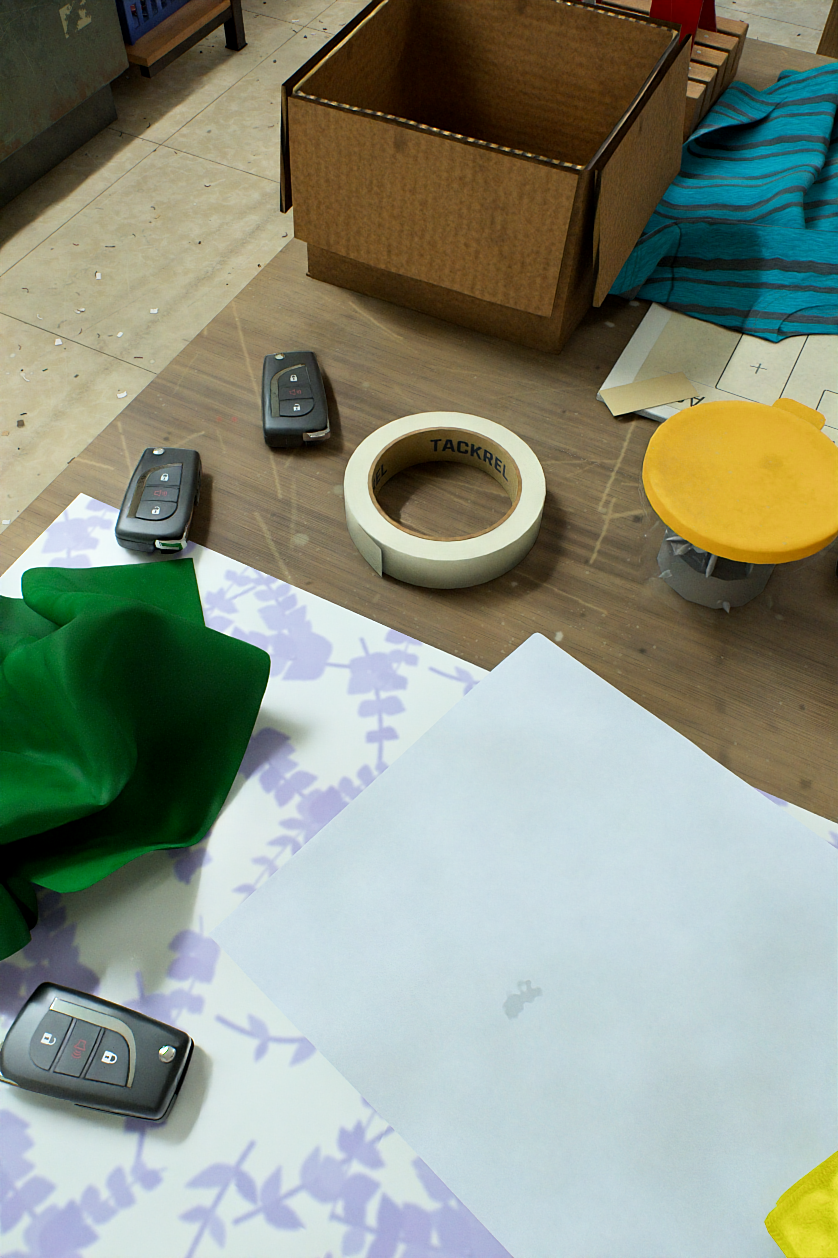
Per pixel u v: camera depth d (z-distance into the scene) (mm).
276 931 413
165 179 2114
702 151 744
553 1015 395
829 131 736
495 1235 353
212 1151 368
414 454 559
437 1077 382
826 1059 387
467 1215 357
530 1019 394
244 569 519
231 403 592
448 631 502
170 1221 355
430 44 678
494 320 617
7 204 2058
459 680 483
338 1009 396
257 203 2070
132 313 1869
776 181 699
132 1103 362
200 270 1943
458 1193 361
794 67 820
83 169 2132
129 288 1910
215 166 2144
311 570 523
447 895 423
